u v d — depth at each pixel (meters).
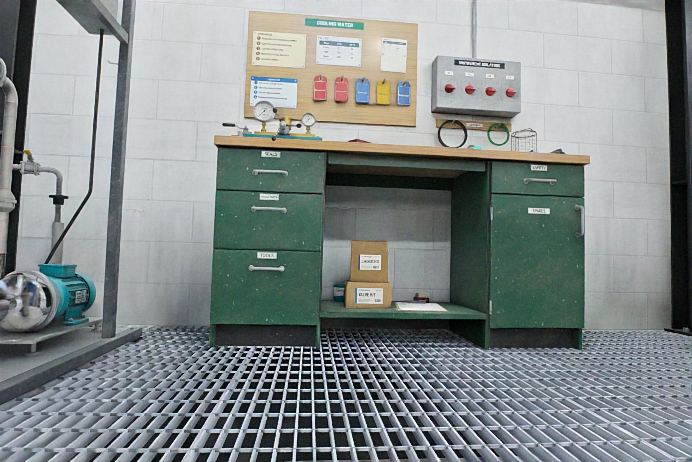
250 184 1.857
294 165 1.880
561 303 1.964
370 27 2.504
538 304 1.953
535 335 2.006
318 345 1.869
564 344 2.017
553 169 1.994
